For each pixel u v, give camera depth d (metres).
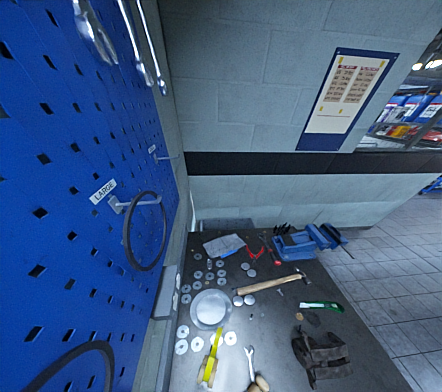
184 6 0.586
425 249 1.899
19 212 0.100
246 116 0.901
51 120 0.124
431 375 0.988
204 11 0.600
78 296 0.139
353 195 1.567
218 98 0.820
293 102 0.872
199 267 0.734
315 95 0.857
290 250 0.780
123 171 0.225
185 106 0.832
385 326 1.203
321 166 1.241
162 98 0.577
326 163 1.223
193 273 0.707
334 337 0.480
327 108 0.903
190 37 0.647
